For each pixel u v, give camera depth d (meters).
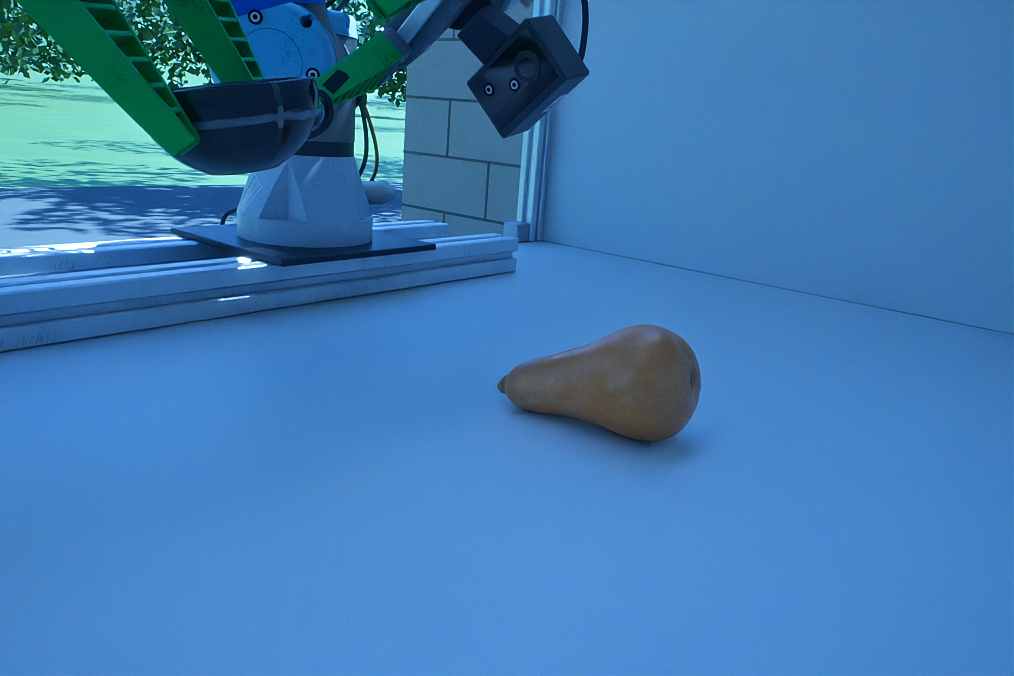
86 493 0.341
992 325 0.809
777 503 0.385
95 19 0.280
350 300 0.714
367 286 0.735
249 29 0.543
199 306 0.604
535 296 0.791
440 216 2.870
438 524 0.339
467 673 0.250
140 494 0.344
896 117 0.833
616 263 1.020
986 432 0.508
